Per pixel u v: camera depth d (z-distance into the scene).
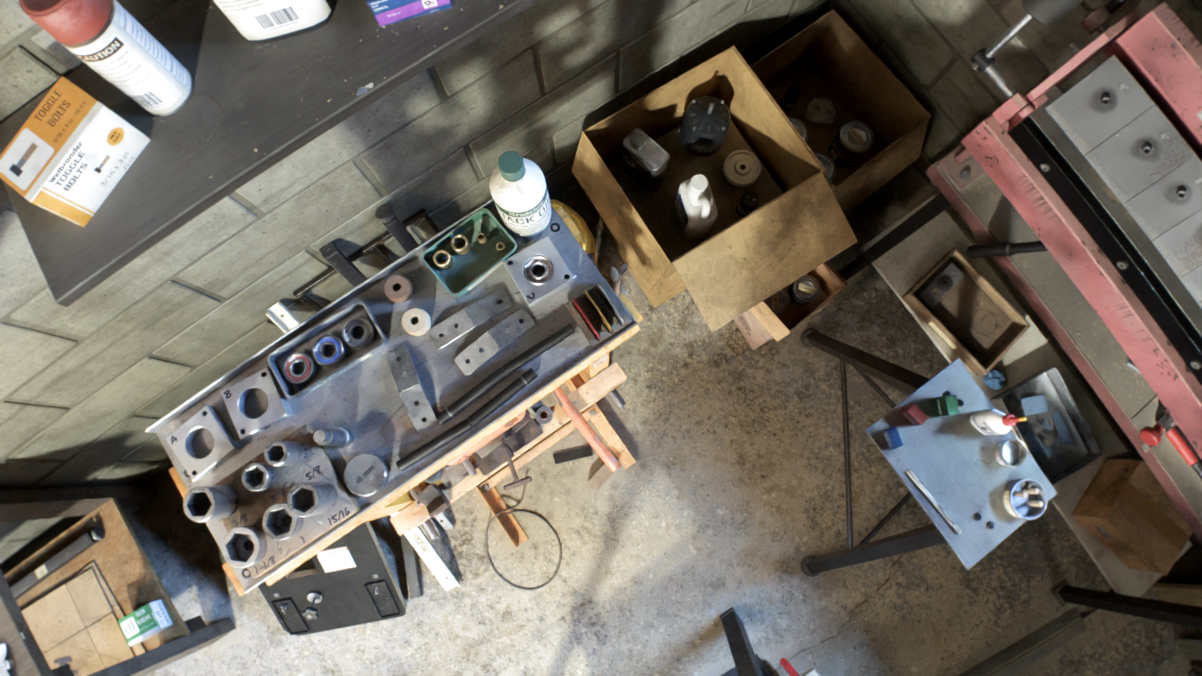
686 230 1.848
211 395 0.784
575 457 2.083
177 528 2.037
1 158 0.647
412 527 1.382
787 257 1.720
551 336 0.788
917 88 2.031
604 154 1.936
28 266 0.978
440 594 2.011
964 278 1.954
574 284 0.811
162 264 1.203
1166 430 1.257
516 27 1.263
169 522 2.041
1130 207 1.088
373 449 0.774
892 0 1.896
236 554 0.723
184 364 1.584
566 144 1.850
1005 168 1.229
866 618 2.004
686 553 2.038
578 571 2.027
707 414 2.117
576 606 2.008
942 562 2.036
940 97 1.968
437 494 1.369
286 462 0.703
